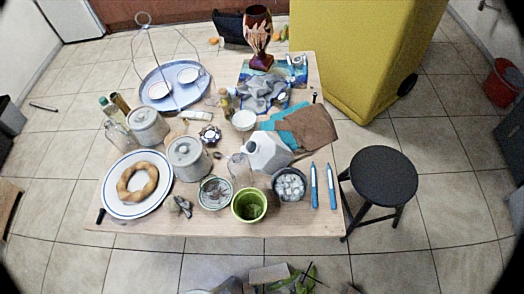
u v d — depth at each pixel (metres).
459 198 1.339
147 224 0.716
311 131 0.832
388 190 0.977
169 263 1.307
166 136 0.867
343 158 1.574
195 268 1.282
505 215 1.233
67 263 1.334
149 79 1.090
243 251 1.313
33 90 2.356
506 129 1.407
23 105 2.236
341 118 1.756
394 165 1.037
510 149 1.372
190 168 0.721
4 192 1.449
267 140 0.653
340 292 1.152
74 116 2.046
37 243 1.413
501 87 1.582
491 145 1.504
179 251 1.340
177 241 1.373
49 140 1.917
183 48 2.436
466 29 2.204
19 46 2.190
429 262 1.173
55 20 2.494
